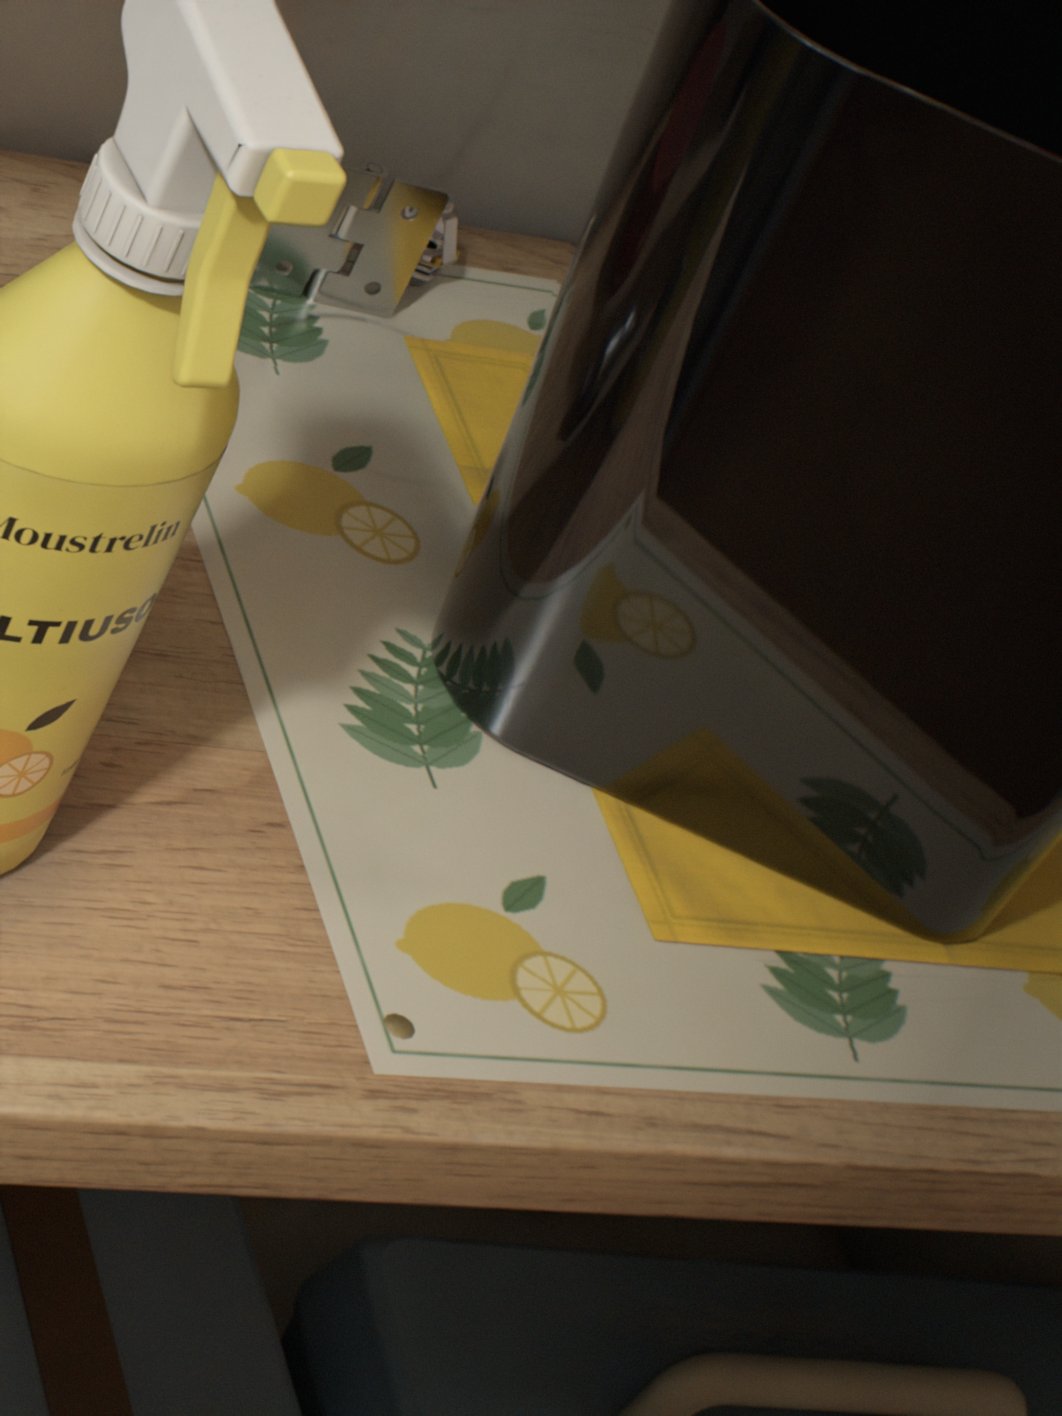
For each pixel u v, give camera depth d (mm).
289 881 801
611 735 849
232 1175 748
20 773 736
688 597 815
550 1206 781
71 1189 1201
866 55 884
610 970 813
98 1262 1181
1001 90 879
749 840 856
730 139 741
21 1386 1129
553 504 819
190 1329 1171
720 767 844
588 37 1042
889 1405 1193
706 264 759
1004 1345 1295
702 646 823
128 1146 733
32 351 662
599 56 1048
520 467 829
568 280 808
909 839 839
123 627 716
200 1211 1215
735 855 861
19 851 765
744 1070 801
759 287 756
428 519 935
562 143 1071
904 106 717
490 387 995
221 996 764
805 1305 1277
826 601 803
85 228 659
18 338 663
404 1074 763
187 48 625
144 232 644
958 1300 1306
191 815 808
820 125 727
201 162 636
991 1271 1448
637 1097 783
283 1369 1172
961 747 816
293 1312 1271
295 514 916
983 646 796
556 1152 765
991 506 772
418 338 1003
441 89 1047
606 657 834
